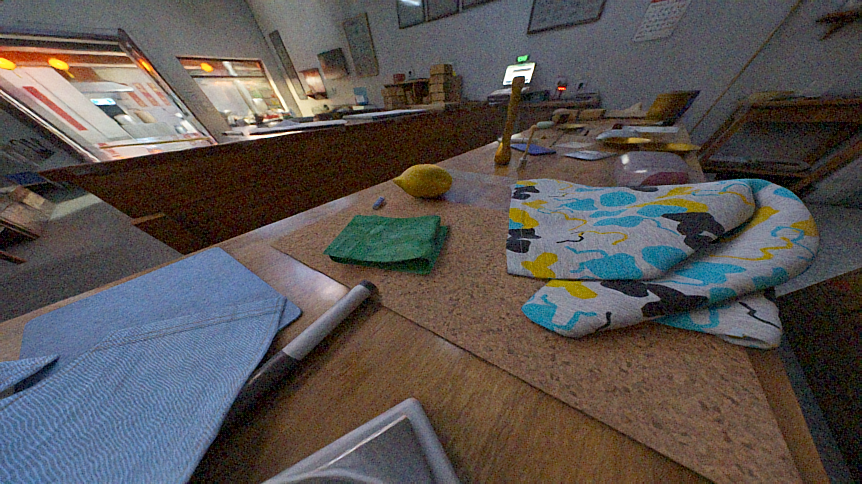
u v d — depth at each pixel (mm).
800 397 694
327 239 287
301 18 3663
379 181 1033
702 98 1903
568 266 195
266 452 116
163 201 537
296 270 242
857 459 560
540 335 158
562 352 147
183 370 150
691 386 126
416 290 202
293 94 5261
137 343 171
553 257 207
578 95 2293
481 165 543
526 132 912
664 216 197
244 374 137
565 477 102
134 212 511
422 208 349
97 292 232
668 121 860
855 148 1457
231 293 214
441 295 195
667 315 157
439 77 1250
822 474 98
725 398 120
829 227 1416
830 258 1187
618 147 594
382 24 2993
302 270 242
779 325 133
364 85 3876
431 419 123
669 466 103
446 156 1343
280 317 184
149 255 1645
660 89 2002
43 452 114
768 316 137
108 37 3273
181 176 540
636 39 1879
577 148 628
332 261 247
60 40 3125
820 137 1712
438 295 195
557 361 142
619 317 146
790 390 124
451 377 141
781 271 147
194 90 4147
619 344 149
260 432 123
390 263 230
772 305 147
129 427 125
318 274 234
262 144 628
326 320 165
